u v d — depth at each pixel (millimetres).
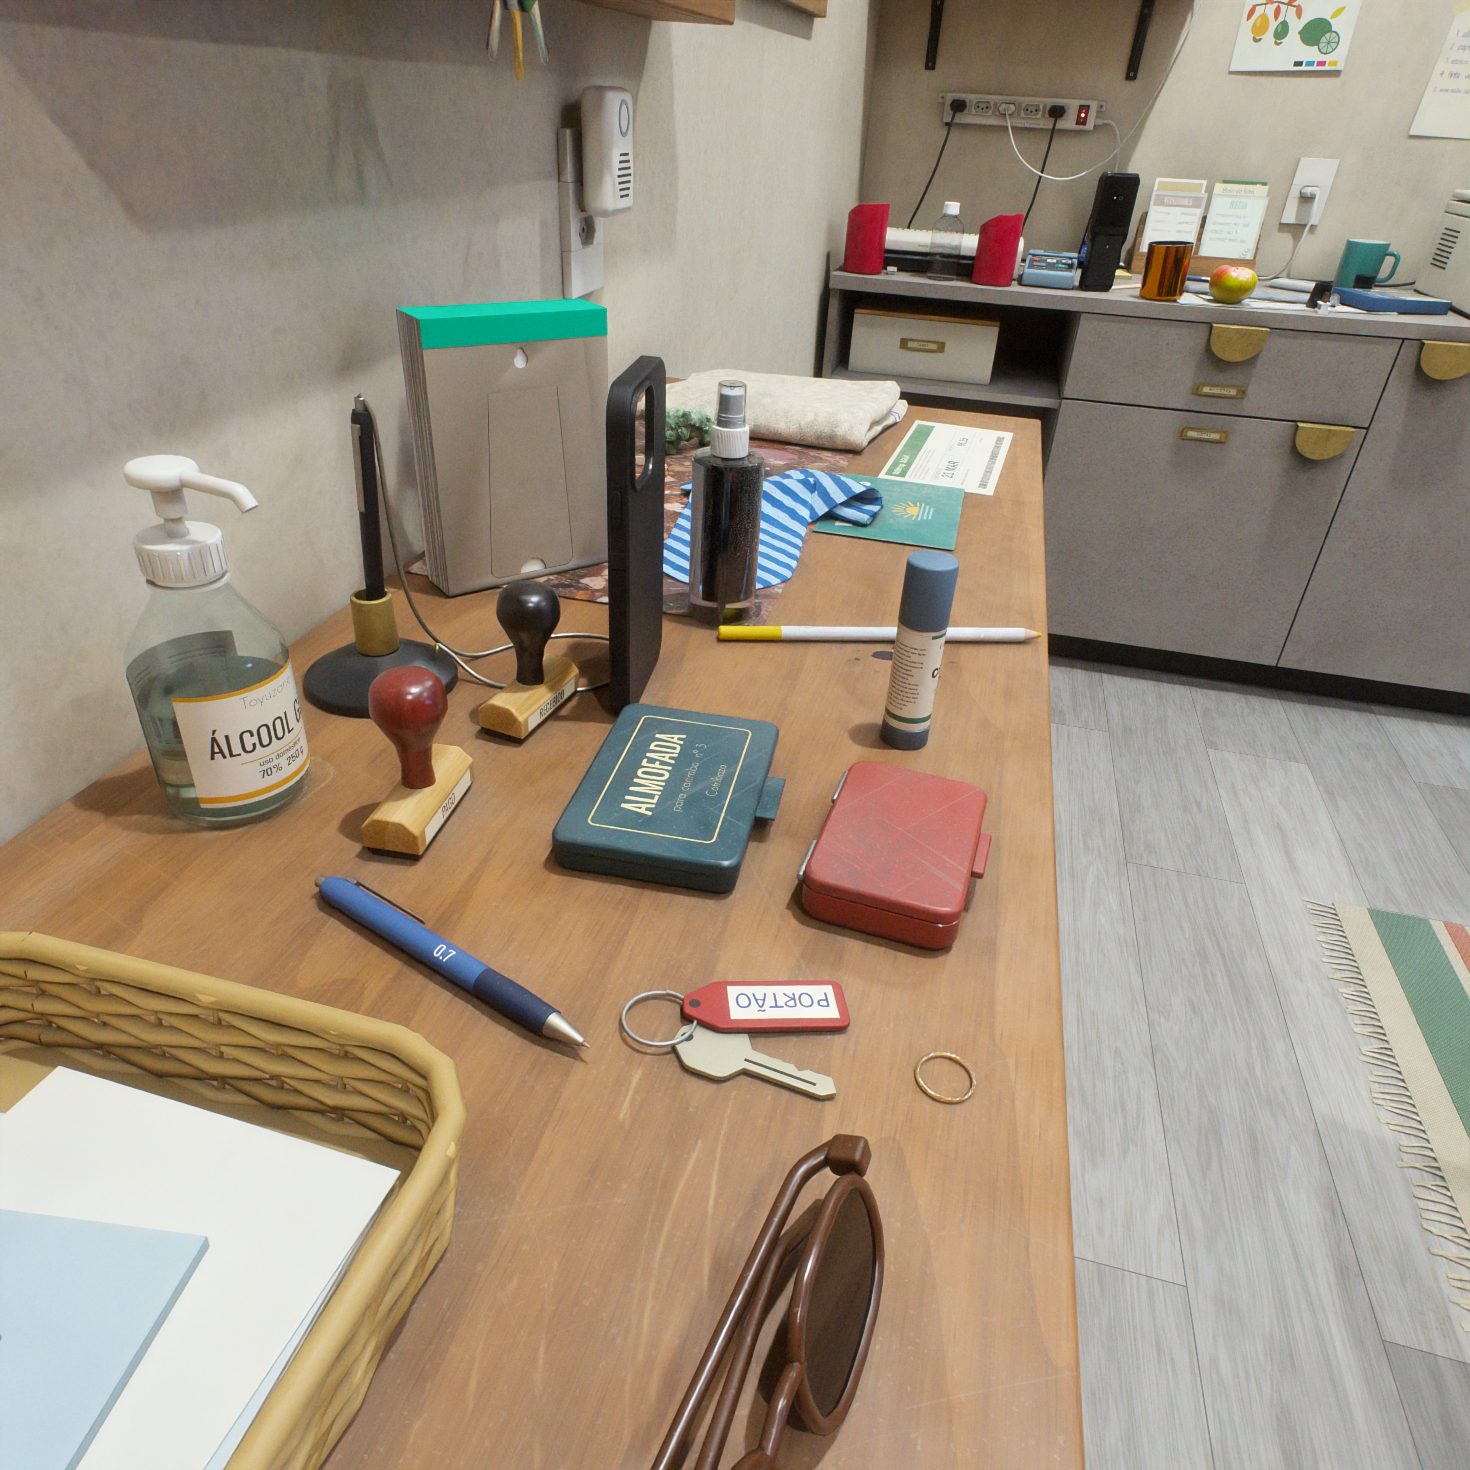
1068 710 2203
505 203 740
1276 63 2140
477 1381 257
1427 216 2214
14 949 312
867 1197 275
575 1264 283
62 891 396
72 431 421
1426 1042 1452
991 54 2240
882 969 385
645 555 511
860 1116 329
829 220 2062
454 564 626
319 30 526
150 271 446
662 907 406
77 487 427
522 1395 255
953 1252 292
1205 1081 1371
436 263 663
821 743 518
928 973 384
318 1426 227
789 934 398
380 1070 296
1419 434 1972
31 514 409
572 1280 279
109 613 454
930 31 2187
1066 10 2176
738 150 1319
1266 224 2280
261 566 545
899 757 511
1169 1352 1071
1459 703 2274
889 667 593
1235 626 2229
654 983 372
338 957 374
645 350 1092
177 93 446
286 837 430
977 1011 370
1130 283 2170
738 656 593
